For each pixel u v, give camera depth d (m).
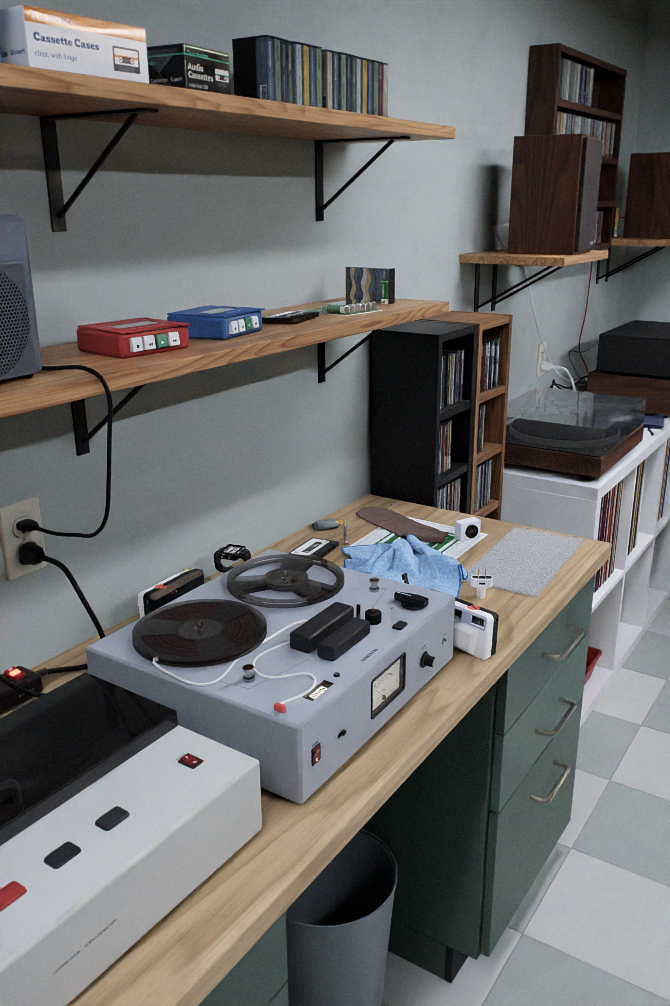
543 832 1.826
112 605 1.453
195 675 1.062
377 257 1.956
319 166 1.709
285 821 0.985
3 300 0.974
